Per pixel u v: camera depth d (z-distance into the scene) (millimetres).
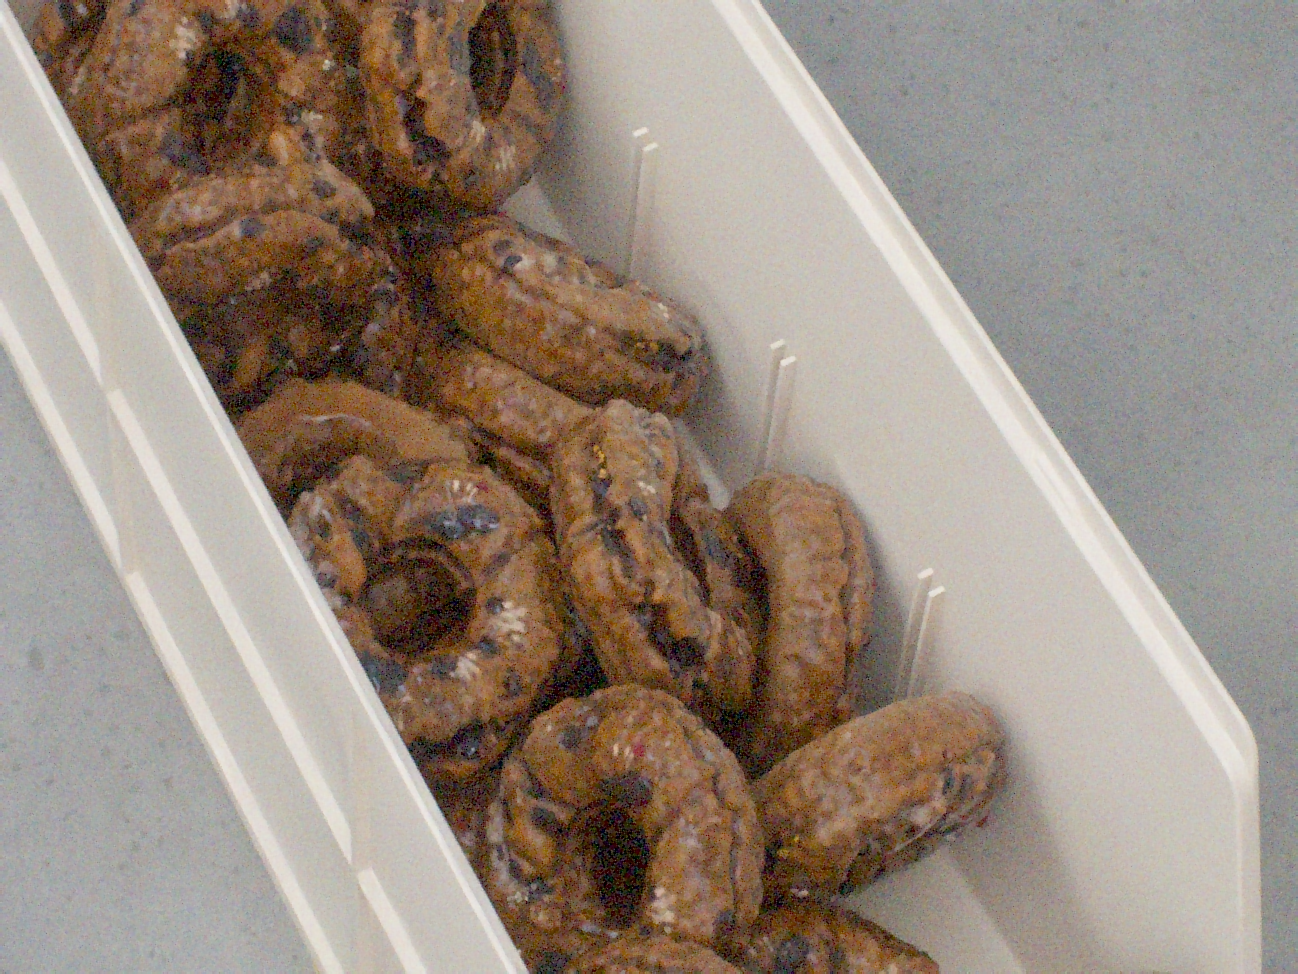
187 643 1135
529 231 1176
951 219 1281
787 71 1068
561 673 1087
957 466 1040
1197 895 991
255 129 1147
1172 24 1340
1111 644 989
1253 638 1193
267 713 1064
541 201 1269
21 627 1164
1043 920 1090
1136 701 987
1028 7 1339
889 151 1296
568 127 1227
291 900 1107
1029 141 1303
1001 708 1067
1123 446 1232
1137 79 1323
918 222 1279
